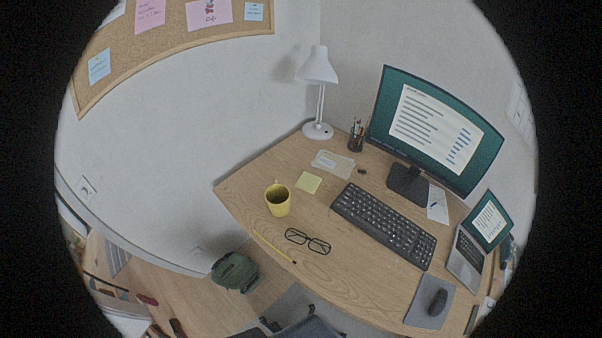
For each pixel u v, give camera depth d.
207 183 0.575
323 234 0.433
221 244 0.836
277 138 0.800
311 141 0.751
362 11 0.378
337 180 0.580
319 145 0.729
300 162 0.649
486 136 0.196
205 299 0.681
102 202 0.182
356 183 0.568
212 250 0.785
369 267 0.346
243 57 0.420
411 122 0.404
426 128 0.373
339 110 0.833
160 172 0.378
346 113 0.813
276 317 0.659
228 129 0.542
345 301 0.282
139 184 0.316
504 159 0.193
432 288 0.233
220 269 0.589
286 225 0.456
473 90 0.243
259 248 1.036
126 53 0.113
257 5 0.298
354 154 0.685
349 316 0.637
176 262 0.557
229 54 0.376
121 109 0.187
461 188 0.337
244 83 0.488
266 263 0.955
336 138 0.771
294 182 0.576
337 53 0.617
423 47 0.322
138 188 0.315
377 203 0.477
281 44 0.493
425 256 0.313
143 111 0.253
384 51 0.461
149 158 0.326
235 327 0.561
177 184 0.454
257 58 0.462
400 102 0.397
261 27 0.376
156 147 0.336
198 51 0.293
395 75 0.357
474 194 0.405
